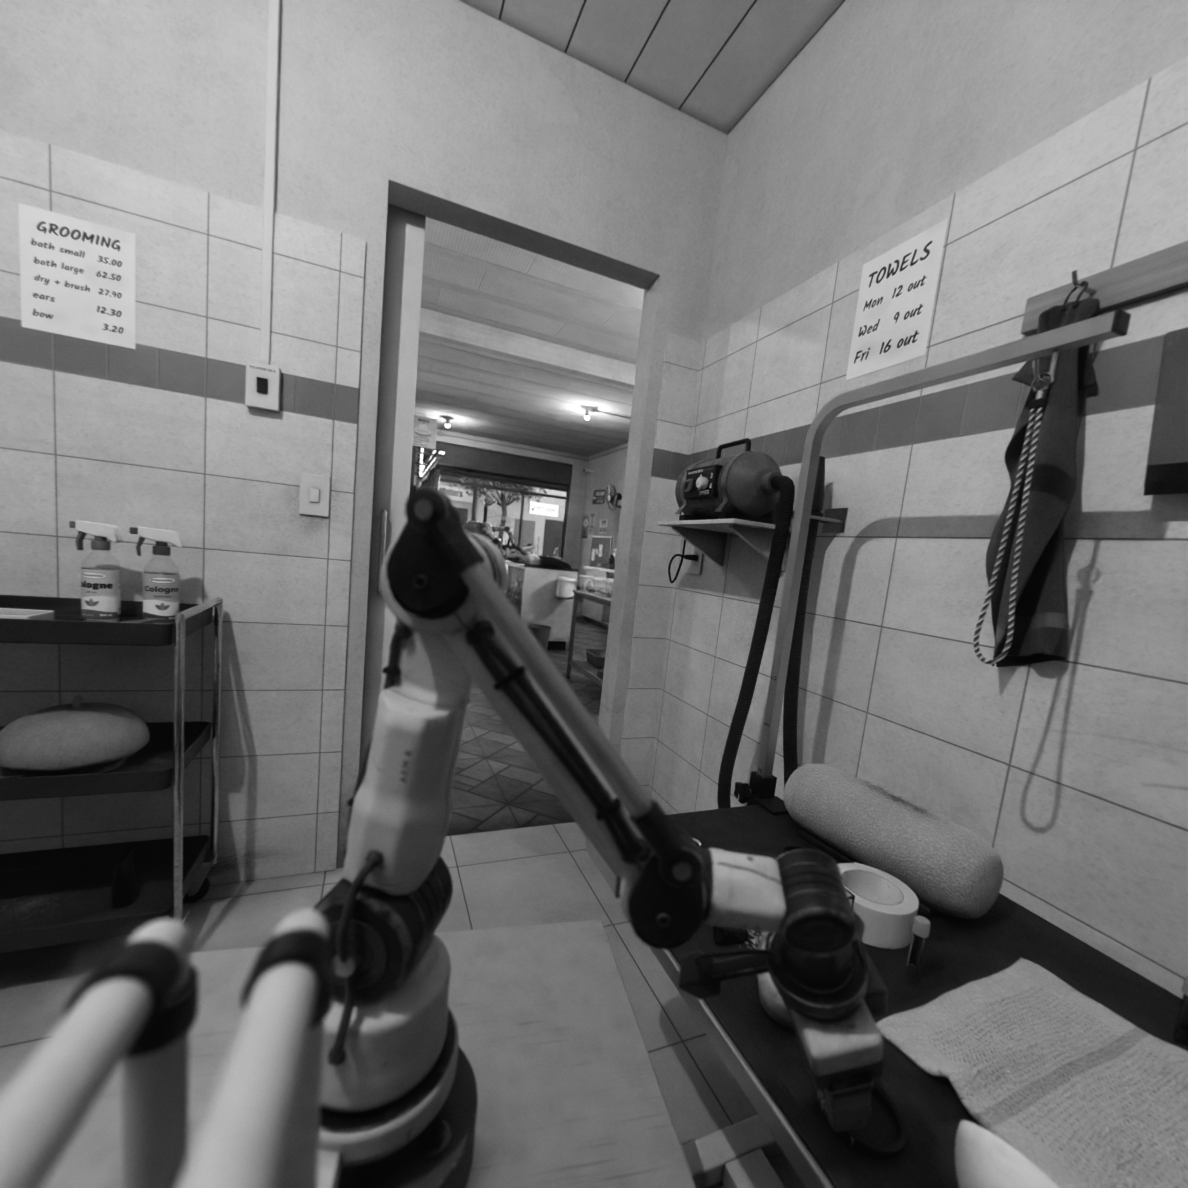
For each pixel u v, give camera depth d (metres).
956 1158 0.407
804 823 0.949
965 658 1.014
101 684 1.401
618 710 2.031
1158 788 0.758
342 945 0.330
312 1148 0.201
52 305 1.256
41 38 1.193
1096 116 0.865
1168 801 0.748
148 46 1.261
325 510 1.534
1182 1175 0.443
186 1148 0.194
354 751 1.682
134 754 1.332
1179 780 0.739
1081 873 0.834
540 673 0.295
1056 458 0.821
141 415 1.350
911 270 1.158
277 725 1.577
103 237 1.273
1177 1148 0.460
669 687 2.012
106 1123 0.417
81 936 1.162
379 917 0.341
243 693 1.530
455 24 1.493
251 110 1.351
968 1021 0.584
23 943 1.124
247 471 1.454
